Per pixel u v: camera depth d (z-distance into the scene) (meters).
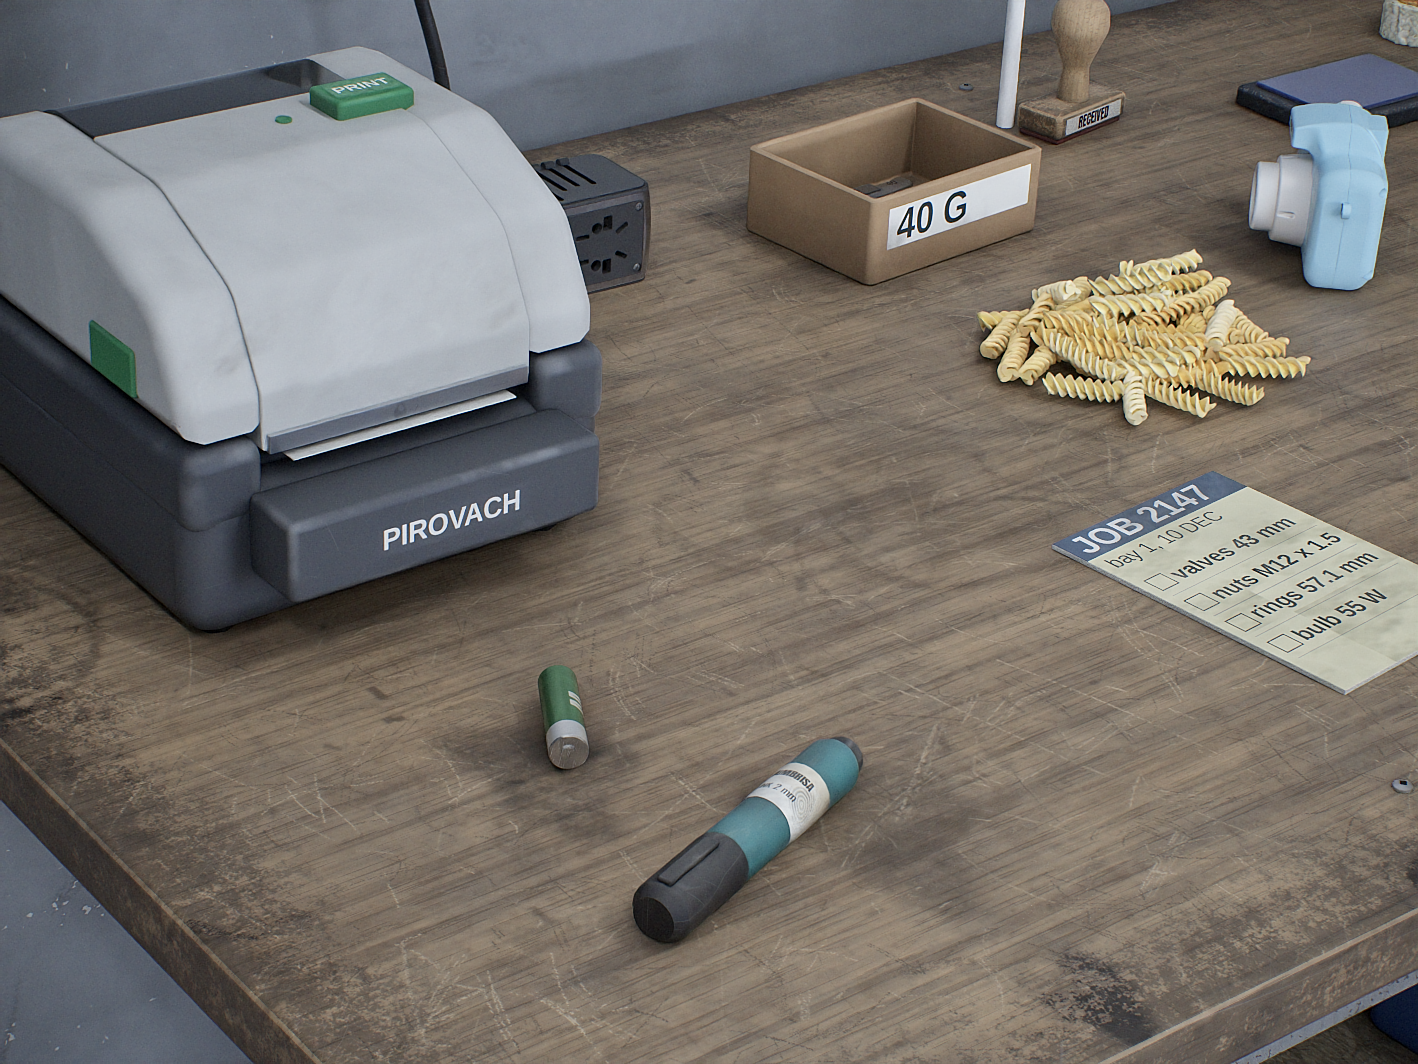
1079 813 1.088
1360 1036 2.012
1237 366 1.402
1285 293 1.499
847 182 1.575
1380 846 1.077
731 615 1.201
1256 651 1.193
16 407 1.230
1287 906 1.043
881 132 1.578
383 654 1.164
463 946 1.004
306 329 1.141
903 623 1.201
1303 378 1.414
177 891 1.024
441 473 1.158
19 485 1.271
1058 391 1.377
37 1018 1.682
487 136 1.222
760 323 1.443
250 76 1.275
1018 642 1.192
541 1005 0.978
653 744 1.116
